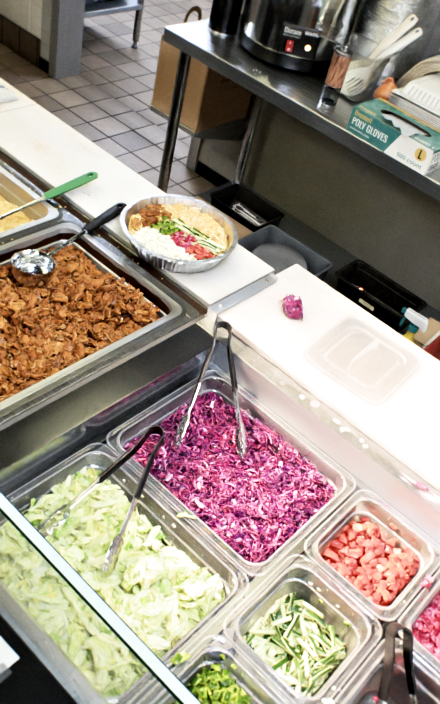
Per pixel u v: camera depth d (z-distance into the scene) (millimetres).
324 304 1412
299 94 2291
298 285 1439
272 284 1424
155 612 964
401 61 2415
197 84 2858
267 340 1300
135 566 1027
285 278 1447
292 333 1329
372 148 2137
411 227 2883
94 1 4121
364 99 2371
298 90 2312
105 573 1000
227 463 1206
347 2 2282
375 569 1121
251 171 3304
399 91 2188
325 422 1204
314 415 1212
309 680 997
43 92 3804
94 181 1580
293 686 987
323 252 3017
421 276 2942
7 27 4023
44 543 393
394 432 1200
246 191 3106
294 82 2352
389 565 1110
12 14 3963
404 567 1128
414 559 1136
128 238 1383
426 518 1139
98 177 1595
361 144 2156
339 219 3094
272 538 1113
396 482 1151
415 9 2306
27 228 1413
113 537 1074
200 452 1223
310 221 3198
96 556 1051
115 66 4213
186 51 2449
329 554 1106
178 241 1434
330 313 1395
